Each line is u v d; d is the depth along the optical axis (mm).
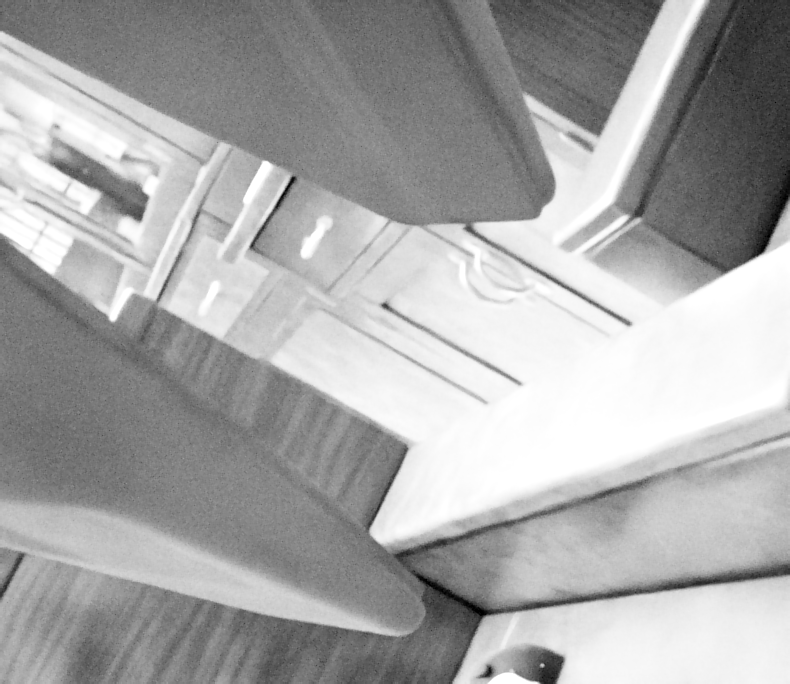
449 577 1089
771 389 552
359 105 85
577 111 1411
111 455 57
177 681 1078
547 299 1807
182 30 85
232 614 1094
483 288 1878
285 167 95
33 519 75
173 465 61
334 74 83
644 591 876
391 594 77
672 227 964
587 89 1417
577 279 1729
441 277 1908
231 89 88
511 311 1904
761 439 583
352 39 80
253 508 66
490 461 889
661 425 643
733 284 648
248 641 1094
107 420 57
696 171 974
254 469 65
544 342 1947
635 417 681
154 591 1082
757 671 694
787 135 995
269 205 1861
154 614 1080
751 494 649
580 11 1427
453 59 79
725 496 667
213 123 92
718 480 652
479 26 79
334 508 72
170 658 1079
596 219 979
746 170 983
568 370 829
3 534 80
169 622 1082
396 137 87
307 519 69
